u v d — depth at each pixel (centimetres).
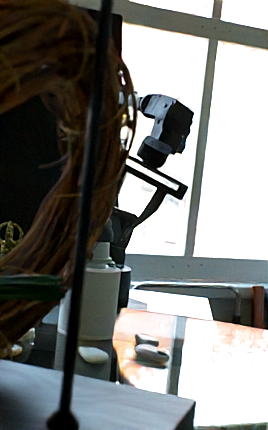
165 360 94.0
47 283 62.2
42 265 69.8
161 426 61.6
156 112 132.0
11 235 100.1
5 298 63.0
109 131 67.1
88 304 100.4
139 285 224.0
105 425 60.5
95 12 218.7
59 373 72.8
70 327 58.3
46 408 62.9
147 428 60.9
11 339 69.2
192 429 69.1
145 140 120.2
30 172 205.7
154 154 119.2
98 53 56.7
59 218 71.3
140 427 60.9
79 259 57.8
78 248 57.8
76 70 62.7
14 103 51.4
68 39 56.4
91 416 62.2
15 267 69.1
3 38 52.3
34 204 205.3
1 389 66.4
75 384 70.0
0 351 67.0
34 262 69.9
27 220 204.0
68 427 58.1
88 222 57.8
